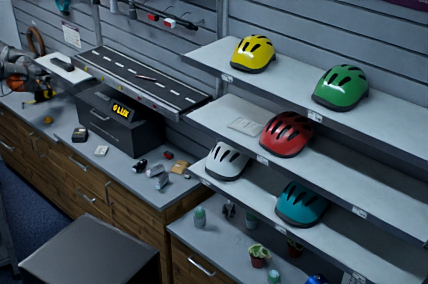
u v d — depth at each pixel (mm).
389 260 2056
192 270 2711
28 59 3671
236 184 2449
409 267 2026
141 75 2808
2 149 4238
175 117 2531
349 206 1876
